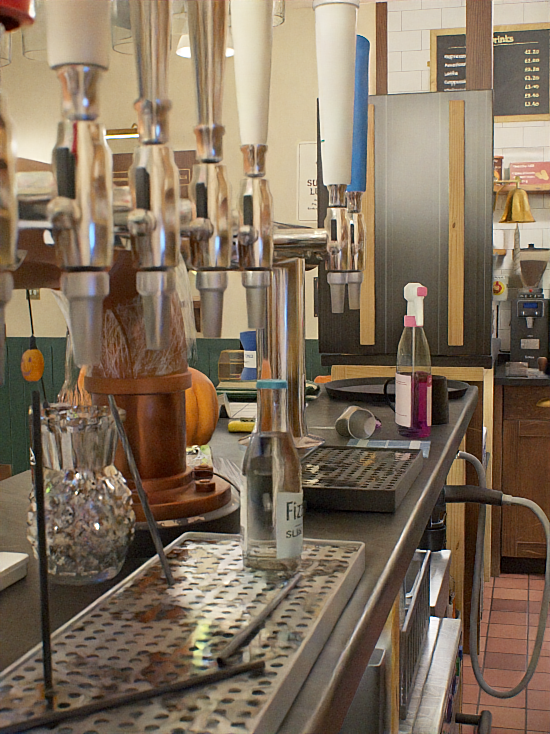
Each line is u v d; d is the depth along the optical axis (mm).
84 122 529
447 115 3334
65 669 670
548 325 4601
